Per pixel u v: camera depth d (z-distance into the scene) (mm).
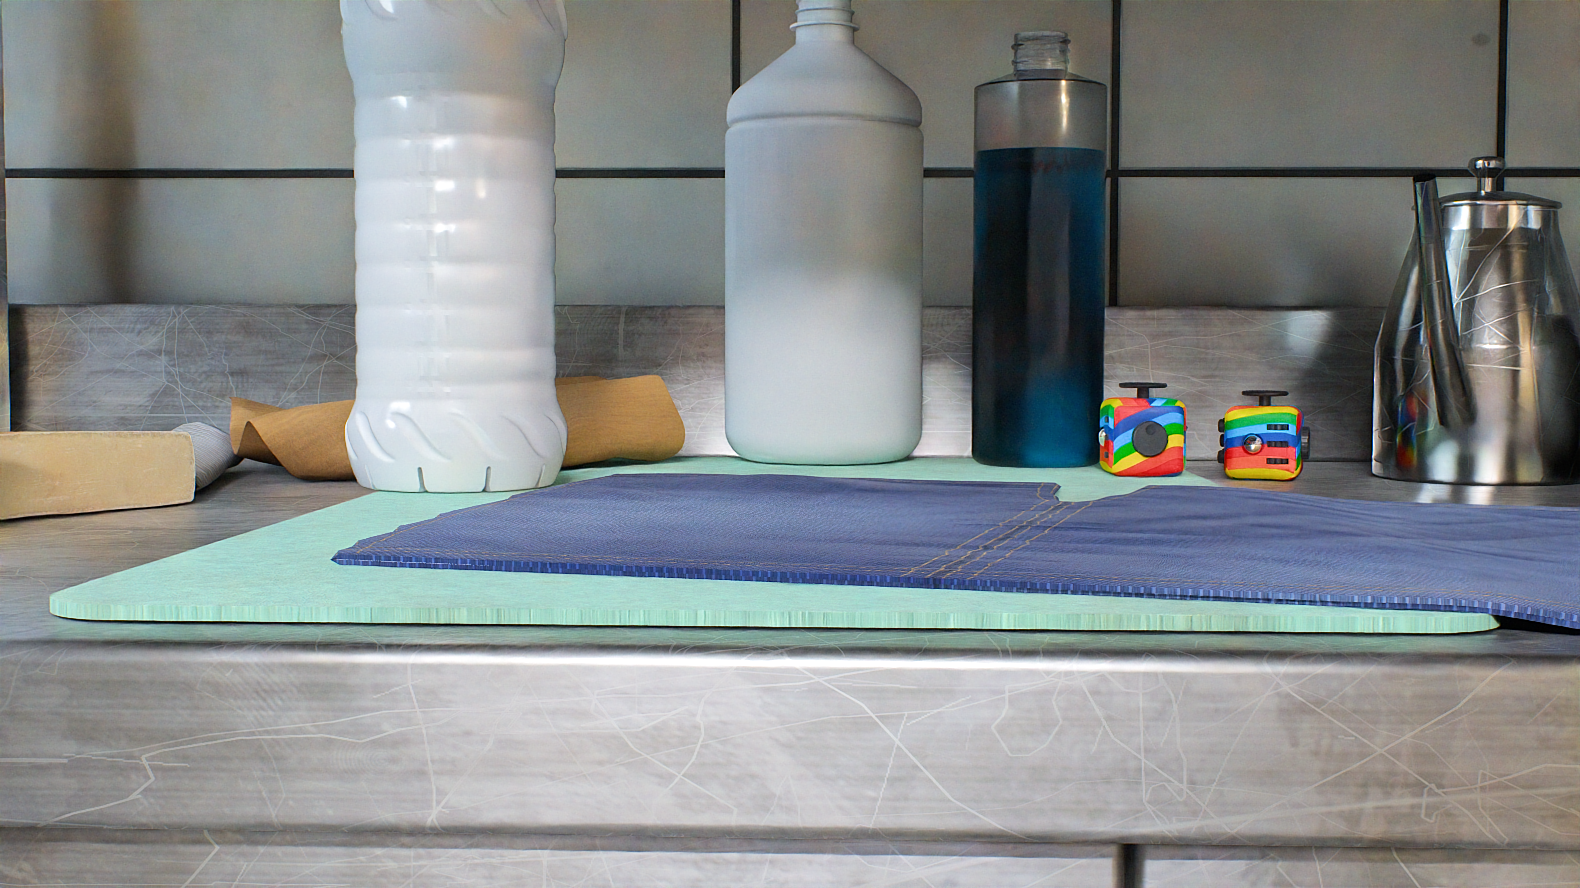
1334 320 946
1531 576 459
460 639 388
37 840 406
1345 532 538
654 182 984
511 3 690
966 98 975
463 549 488
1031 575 439
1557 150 963
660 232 985
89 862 406
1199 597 418
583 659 379
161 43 991
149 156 995
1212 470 889
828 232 833
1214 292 974
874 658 376
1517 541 548
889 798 377
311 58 988
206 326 972
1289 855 394
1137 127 971
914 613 399
